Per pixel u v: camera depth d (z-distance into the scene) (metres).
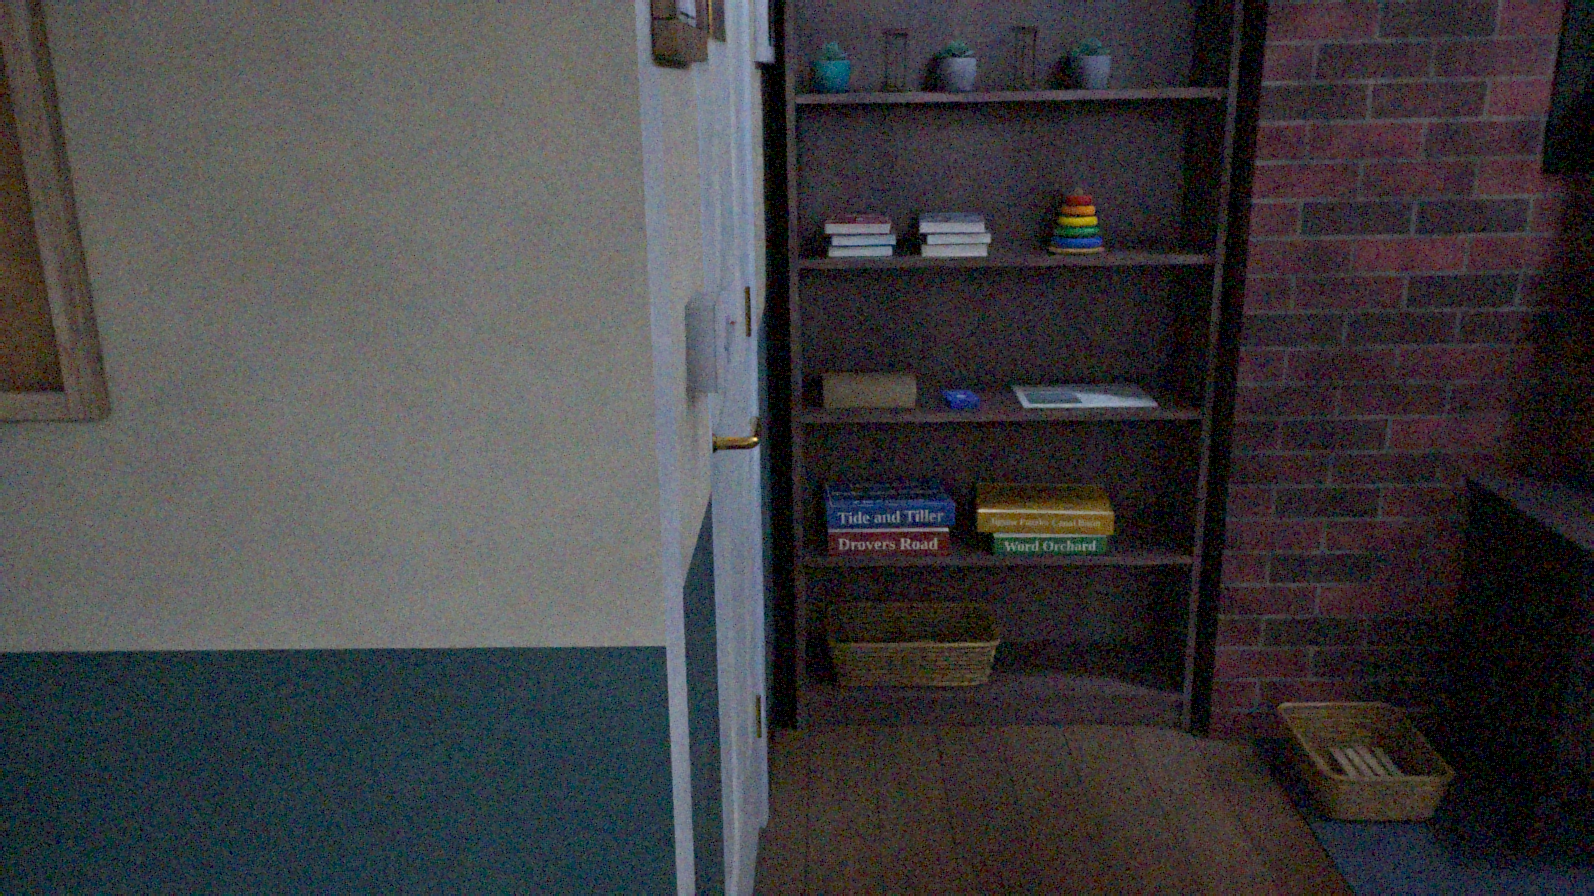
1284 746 2.819
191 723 1.080
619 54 0.927
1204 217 2.742
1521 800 2.655
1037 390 2.934
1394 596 2.813
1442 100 2.528
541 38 0.925
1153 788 2.720
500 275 0.972
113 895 1.126
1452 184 2.571
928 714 2.985
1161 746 2.889
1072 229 2.694
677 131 1.164
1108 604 3.183
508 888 1.119
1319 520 2.768
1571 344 2.656
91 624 1.056
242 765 1.090
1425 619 2.827
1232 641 2.849
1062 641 3.213
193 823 1.106
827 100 2.597
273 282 0.976
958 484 3.104
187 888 1.123
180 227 0.966
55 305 0.961
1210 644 2.889
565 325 0.982
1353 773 2.673
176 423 1.008
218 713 1.077
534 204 0.957
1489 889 2.369
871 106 2.865
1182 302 2.917
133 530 1.033
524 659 1.059
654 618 1.047
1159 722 2.981
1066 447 3.074
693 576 1.263
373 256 0.970
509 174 0.951
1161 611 3.127
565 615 1.048
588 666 1.060
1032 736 2.940
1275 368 2.679
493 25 0.923
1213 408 2.849
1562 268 2.614
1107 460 3.082
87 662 1.066
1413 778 2.534
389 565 1.038
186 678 1.068
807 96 2.595
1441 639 2.839
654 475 1.014
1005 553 2.872
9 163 0.940
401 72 0.933
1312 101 2.532
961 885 2.401
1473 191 2.575
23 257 0.959
